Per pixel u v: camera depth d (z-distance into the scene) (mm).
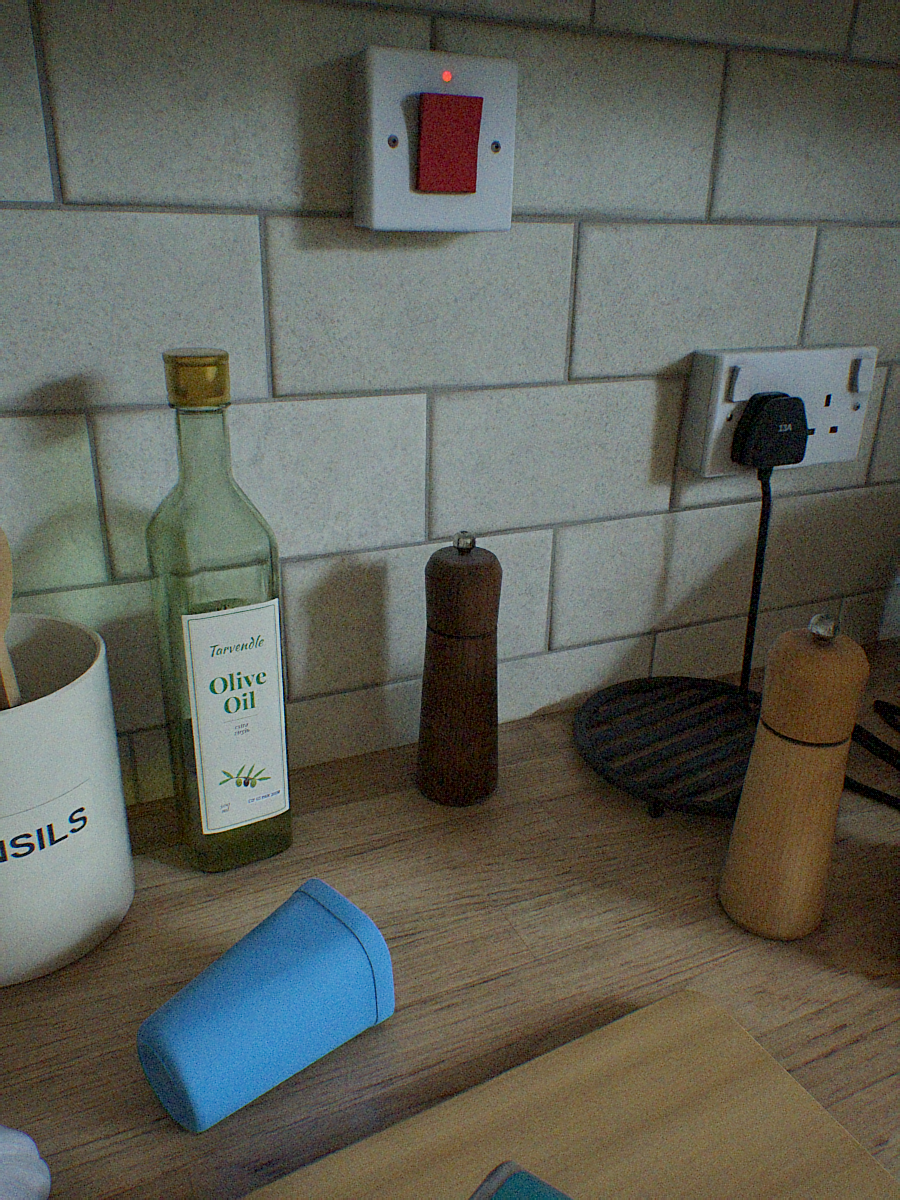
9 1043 430
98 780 462
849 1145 375
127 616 554
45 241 465
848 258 683
